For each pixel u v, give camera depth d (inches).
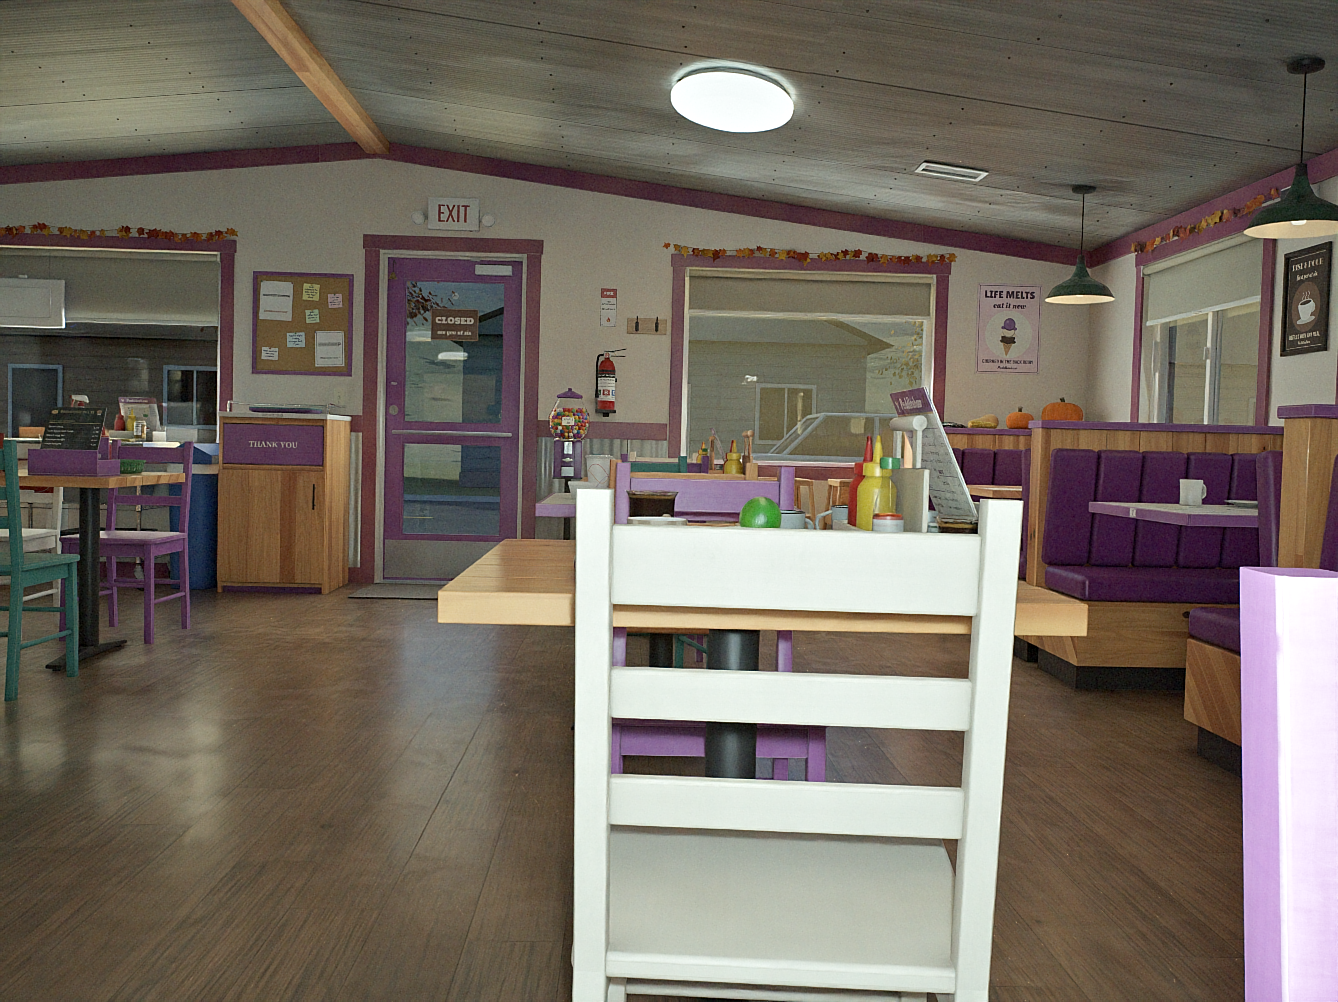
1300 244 205.75
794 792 41.25
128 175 289.46
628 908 46.61
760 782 41.45
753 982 42.24
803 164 255.22
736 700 40.79
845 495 292.38
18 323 288.77
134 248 289.93
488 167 292.19
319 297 292.19
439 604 53.77
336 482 280.37
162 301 292.14
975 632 40.05
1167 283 257.94
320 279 292.02
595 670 40.44
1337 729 15.49
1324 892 15.31
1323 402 197.80
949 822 41.13
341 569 287.48
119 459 197.99
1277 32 153.90
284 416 269.46
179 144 281.30
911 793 41.03
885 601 39.88
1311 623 15.64
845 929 45.11
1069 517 196.19
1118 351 281.07
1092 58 172.02
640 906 46.84
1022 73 181.93
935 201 270.50
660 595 40.29
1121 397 278.72
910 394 68.32
